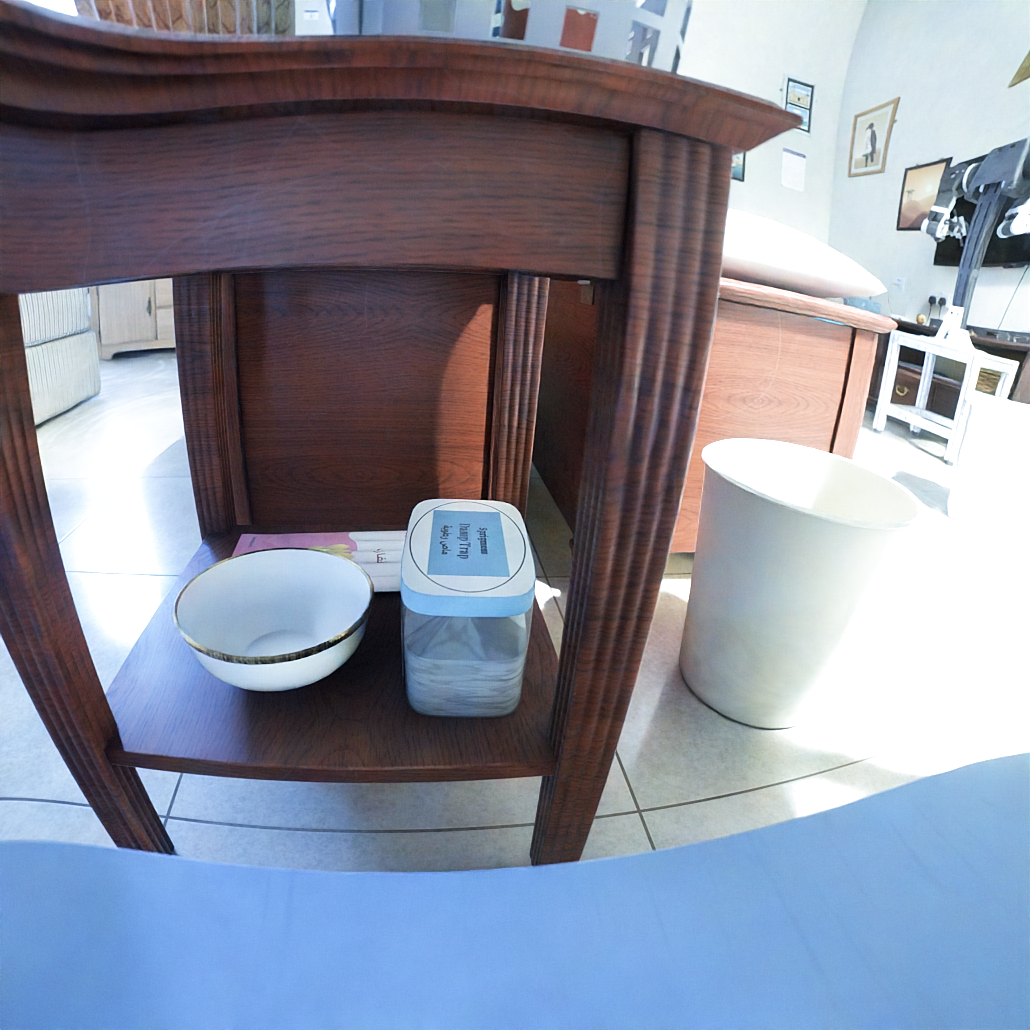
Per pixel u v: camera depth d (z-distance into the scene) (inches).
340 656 14.09
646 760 20.52
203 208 7.34
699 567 22.90
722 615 21.40
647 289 8.41
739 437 29.11
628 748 21.12
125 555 31.77
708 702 23.11
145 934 5.39
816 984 5.30
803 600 18.65
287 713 14.00
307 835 16.33
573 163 7.84
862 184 114.10
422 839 16.77
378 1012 5.02
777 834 7.60
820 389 28.52
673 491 10.00
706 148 7.44
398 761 12.91
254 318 23.61
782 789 18.78
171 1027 4.63
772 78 112.00
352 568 16.94
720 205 7.88
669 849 7.51
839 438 29.72
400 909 6.44
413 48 5.78
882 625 29.58
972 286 66.84
